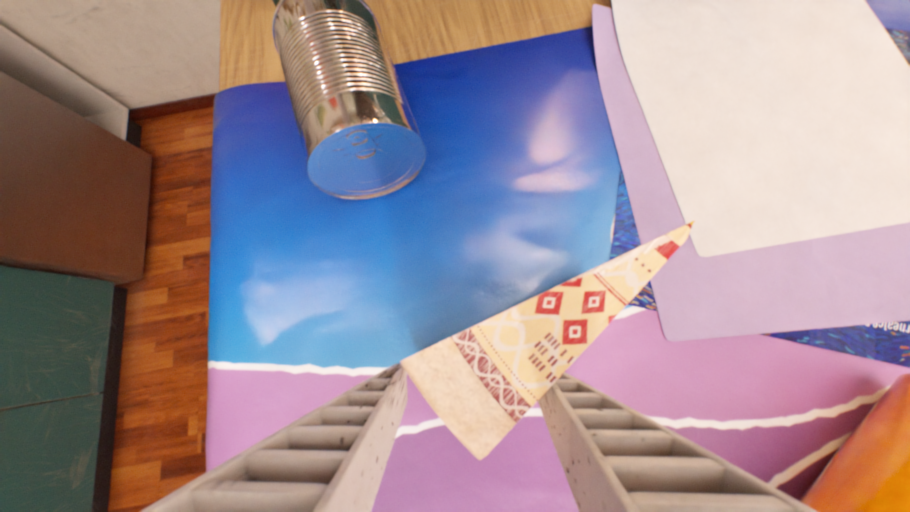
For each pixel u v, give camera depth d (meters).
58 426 0.876
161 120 1.385
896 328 0.185
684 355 0.188
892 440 0.146
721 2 0.251
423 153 0.195
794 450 0.173
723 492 0.067
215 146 0.241
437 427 0.184
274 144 0.236
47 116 0.954
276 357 0.196
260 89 0.248
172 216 1.262
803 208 0.205
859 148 0.214
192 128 1.366
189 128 1.367
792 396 0.180
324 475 0.072
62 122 0.991
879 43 0.235
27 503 0.791
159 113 1.371
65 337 0.928
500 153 0.228
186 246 1.225
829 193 0.207
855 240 0.199
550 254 0.207
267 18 0.274
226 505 0.063
